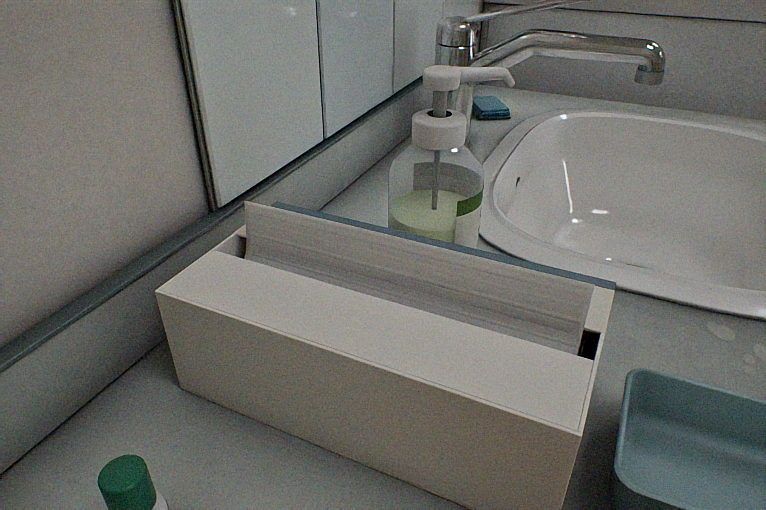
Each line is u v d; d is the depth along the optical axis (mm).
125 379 356
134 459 237
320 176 527
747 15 751
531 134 697
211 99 377
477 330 280
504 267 288
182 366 335
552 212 742
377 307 296
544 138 733
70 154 304
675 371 360
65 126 298
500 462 254
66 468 301
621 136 758
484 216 523
